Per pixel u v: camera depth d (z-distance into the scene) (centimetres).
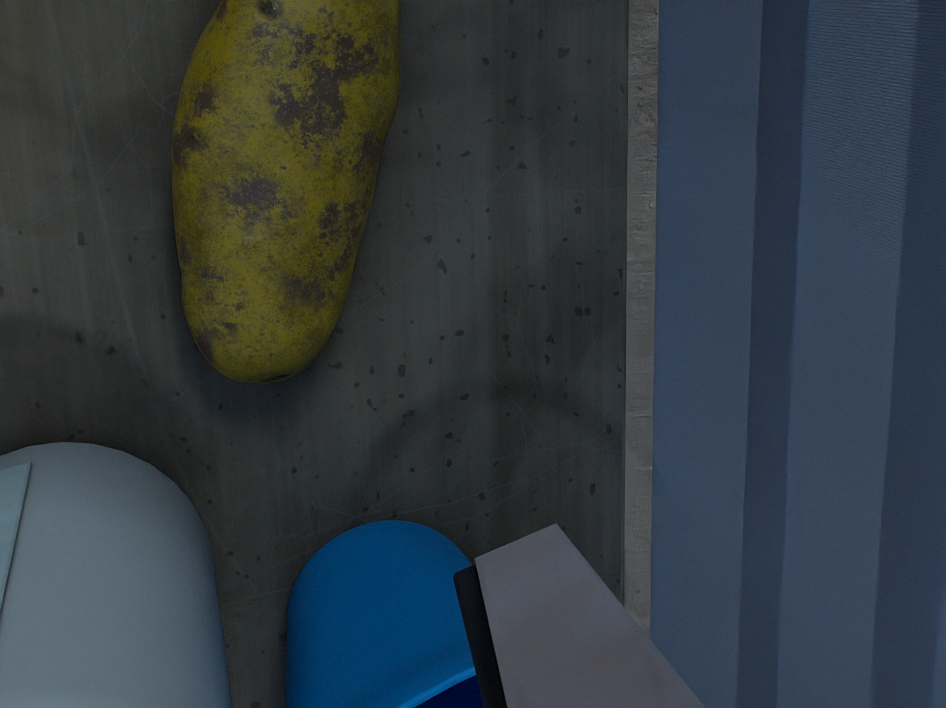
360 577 30.7
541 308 33.6
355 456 33.6
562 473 35.1
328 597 30.6
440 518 34.7
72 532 26.5
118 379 31.7
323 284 28.9
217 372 32.2
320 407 33.0
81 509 27.7
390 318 32.8
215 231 27.8
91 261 30.7
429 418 33.8
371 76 28.0
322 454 33.4
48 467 29.7
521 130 32.2
